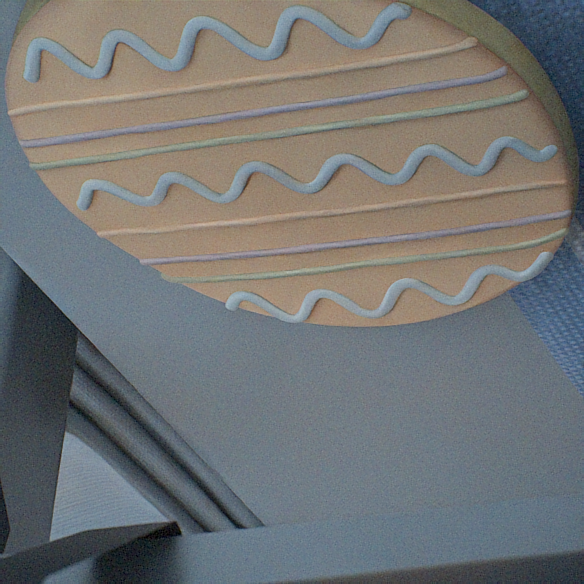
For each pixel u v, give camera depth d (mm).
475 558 92
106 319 304
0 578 61
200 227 267
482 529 94
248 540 96
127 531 90
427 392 318
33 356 317
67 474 471
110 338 309
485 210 258
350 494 348
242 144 252
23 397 310
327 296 279
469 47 232
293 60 237
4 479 297
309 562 93
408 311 281
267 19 231
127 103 247
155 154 256
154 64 239
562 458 335
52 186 265
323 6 229
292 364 313
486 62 234
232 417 328
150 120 250
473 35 233
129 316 303
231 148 253
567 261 284
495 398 319
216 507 488
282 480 345
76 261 291
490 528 94
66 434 440
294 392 320
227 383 318
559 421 324
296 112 245
